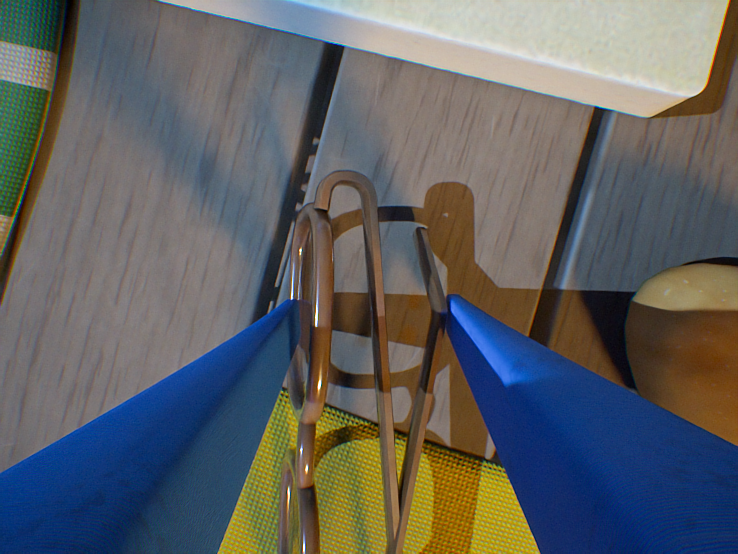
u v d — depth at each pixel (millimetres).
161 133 139
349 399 141
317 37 133
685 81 117
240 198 139
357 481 141
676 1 116
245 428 73
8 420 143
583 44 117
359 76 137
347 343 141
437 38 118
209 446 57
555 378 65
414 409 119
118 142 139
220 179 139
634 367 126
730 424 105
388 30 119
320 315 99
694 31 117
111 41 138
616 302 140
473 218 139
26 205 140
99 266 141
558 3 116
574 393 59
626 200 138
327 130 138
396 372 141
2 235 137
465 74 135
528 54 117
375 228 109
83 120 139
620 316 140
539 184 138
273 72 138
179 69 138
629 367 140
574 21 116
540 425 56
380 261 110
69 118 139
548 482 54
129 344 142
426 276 125
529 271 139
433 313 120
